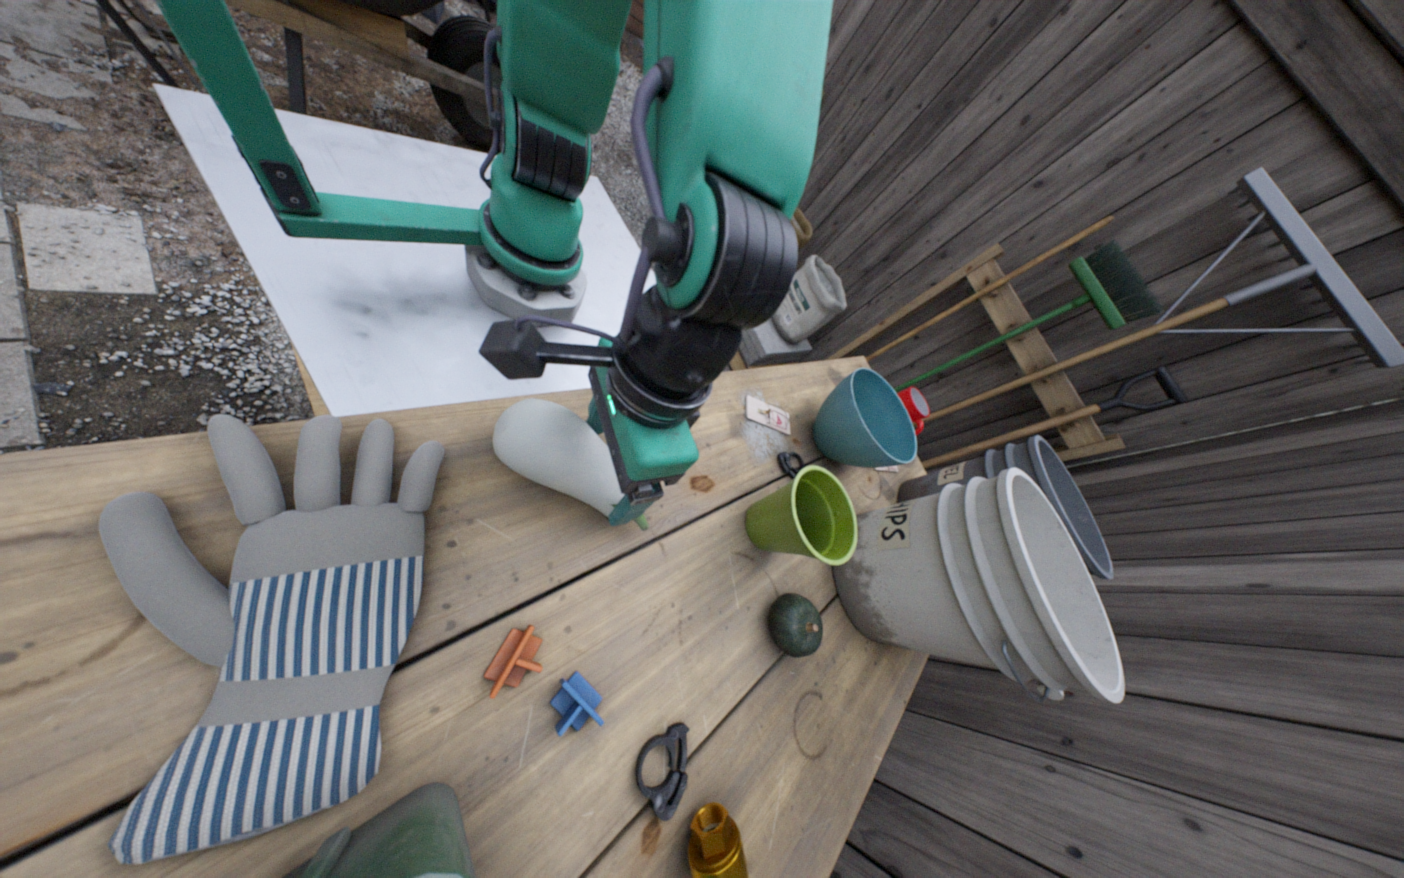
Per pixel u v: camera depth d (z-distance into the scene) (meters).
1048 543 0.446
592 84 0.298
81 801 0.153
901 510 0.459
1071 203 1.110
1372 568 0.459
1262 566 0.532
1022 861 0.332
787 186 0.136
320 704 0.190
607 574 0.318
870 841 0.400
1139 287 0.992
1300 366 0.887
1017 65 1.124
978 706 0.506
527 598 0.276
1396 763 0.295
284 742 0.178
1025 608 0.304
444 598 0.247
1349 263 0.811
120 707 0.165
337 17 0.835
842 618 0.477
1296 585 0.480
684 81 0.105
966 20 1.186
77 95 0.779
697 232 0.117
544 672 0.264
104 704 0.163
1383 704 0.331
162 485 0.195
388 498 0.238
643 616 0.322
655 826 0.269
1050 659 0.302
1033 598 0.295
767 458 0.509
